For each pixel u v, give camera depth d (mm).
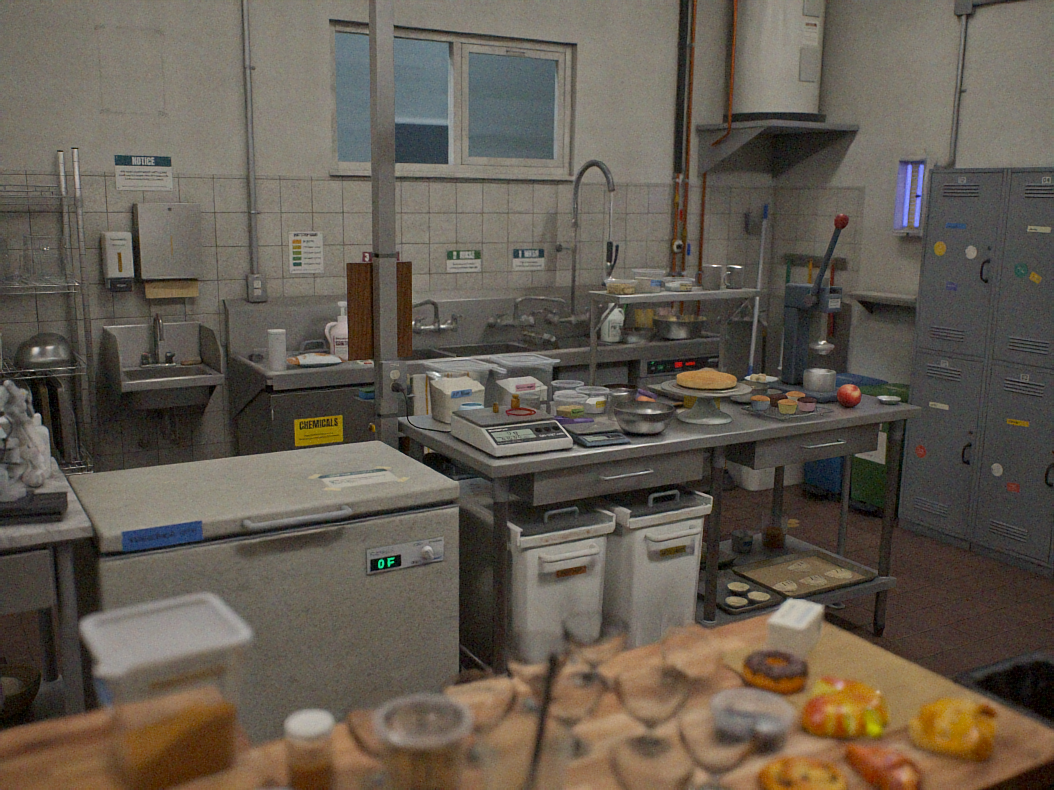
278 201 4933
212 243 4812
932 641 3980
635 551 3266
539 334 5337
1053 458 4578
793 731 1534
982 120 5228
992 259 4748
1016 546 4774
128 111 4530
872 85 5793
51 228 4457
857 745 1438
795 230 6392
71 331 4522
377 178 3262
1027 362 4644
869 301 5695
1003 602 4375
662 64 5908
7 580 2330
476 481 3580
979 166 5266
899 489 5452
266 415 4515
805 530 5276
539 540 3059
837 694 1553
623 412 3269
